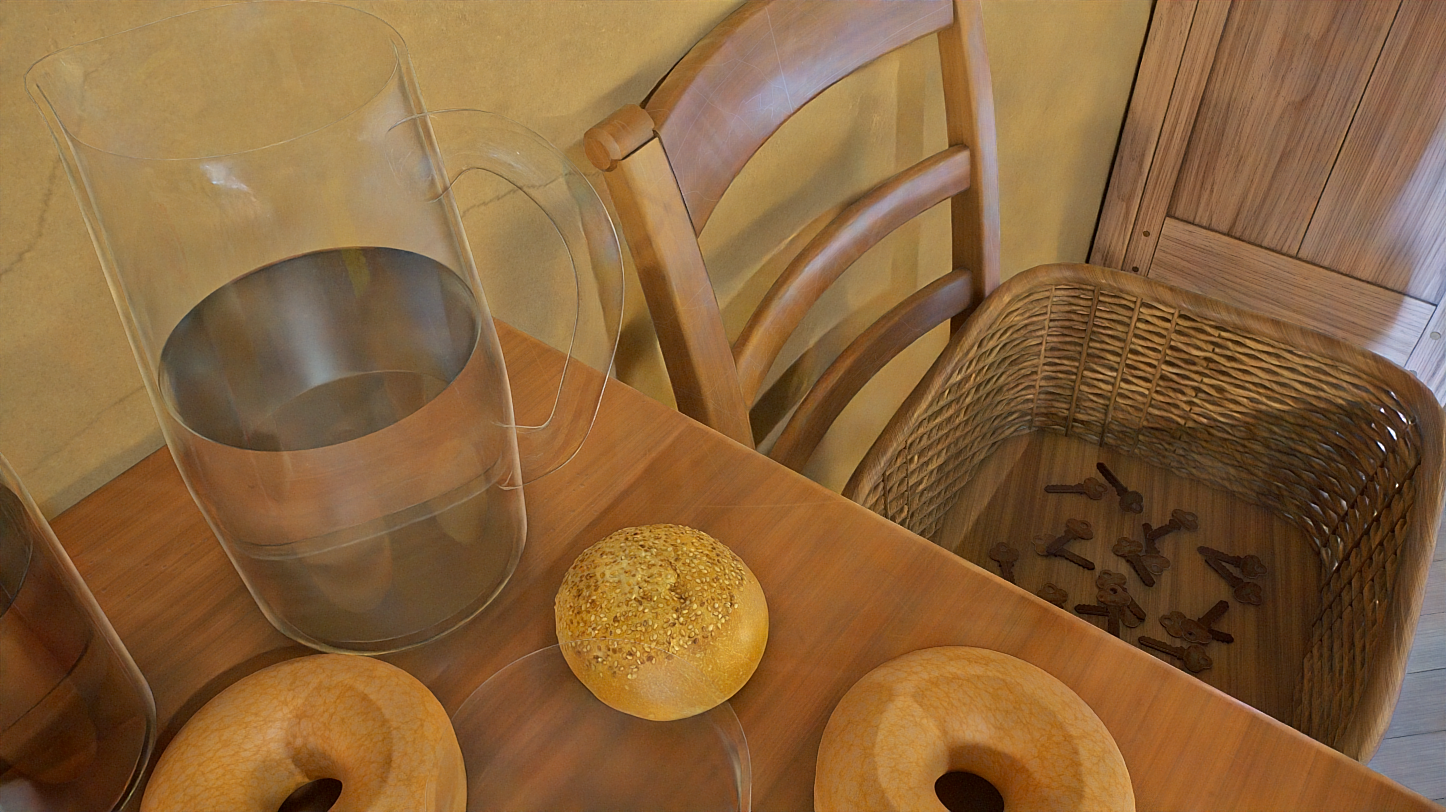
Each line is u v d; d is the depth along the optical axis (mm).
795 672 393
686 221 630
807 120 861
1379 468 848
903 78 969
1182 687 386
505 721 381
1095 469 989
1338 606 820
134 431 486
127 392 475
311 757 344
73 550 440
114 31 410
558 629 387
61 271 431
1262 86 1470
